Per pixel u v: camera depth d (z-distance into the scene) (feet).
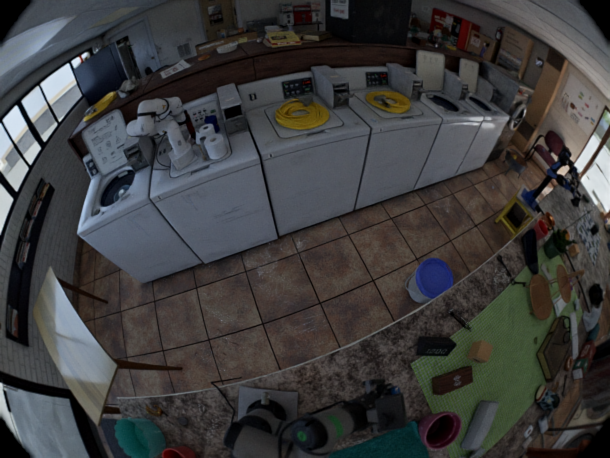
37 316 2.474
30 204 3.394
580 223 3.011
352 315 5.345
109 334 4.822
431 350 2.137
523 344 2.010
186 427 1.762
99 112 3.461
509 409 1.518
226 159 3.928
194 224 4.628
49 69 3.229
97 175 4.117
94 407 1.817
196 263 5.905
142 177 3.864
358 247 6.305
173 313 5.359
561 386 1.307
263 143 4.115
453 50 5.676
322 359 2.297
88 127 3.189
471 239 6.286
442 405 1.833
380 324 5.183
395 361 2.226
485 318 2.347
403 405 0.953
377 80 5.304
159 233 4.432
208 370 4.615
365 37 4.286
